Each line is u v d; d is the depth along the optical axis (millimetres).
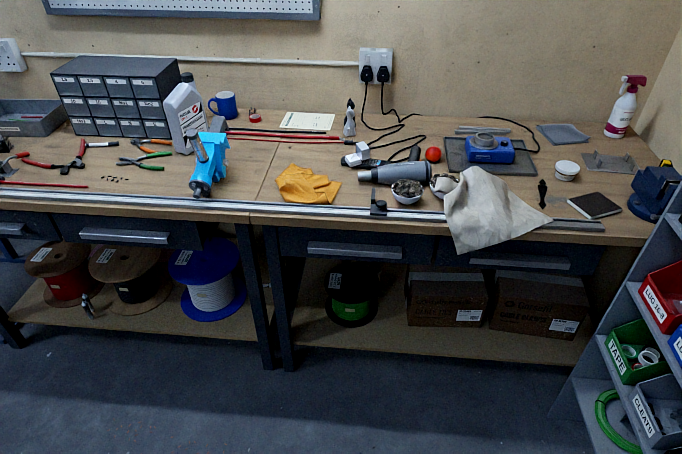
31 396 1869
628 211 1364
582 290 1786
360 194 1441
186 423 1775
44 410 1820
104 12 1746
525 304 1773
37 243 2624
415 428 1756
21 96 2055
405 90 1860
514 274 1857
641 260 1228
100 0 1722
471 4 1632
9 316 1974
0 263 2494
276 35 1770
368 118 1870
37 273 1901
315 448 1697
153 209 1383
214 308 1971
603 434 1434
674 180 1217
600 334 1437
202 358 2009
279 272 1558
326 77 1858
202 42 1816
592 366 1545
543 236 1299
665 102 1673
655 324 1160
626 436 1429
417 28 1702
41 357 2016
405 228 1330
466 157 1611
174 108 1516
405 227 1328
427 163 1441
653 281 1217
